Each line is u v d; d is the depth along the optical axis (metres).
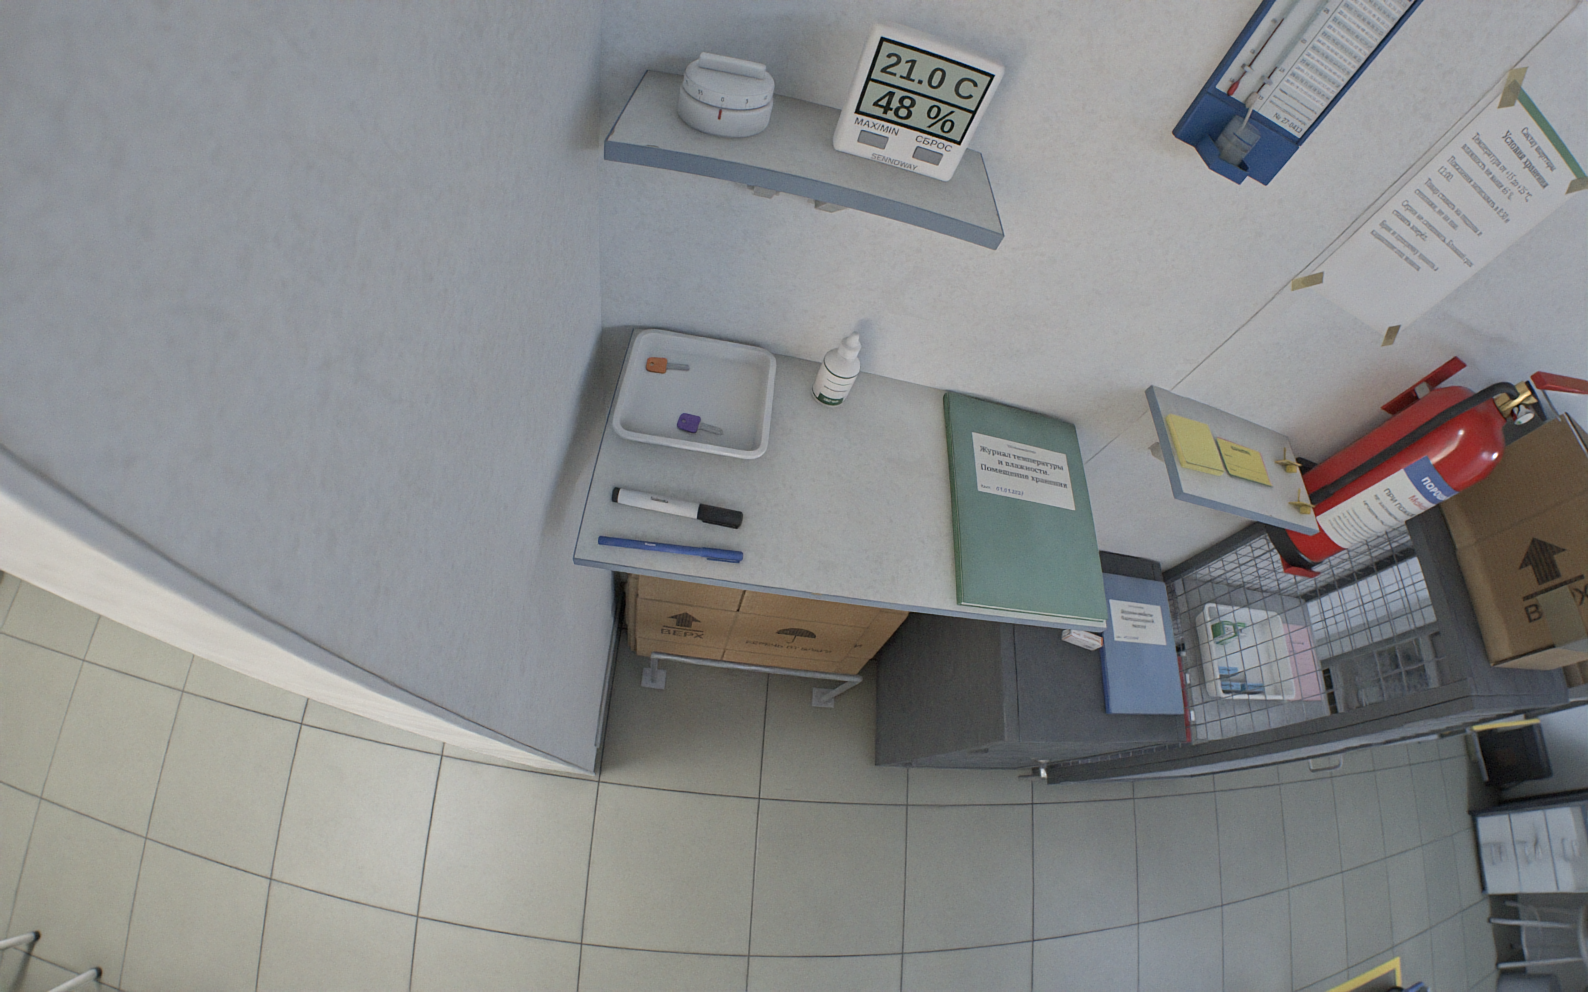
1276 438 0.771
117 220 0.081
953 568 0.668
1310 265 0.507
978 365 0.732
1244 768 1.441
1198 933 1.506
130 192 0.081
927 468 0.718
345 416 0.202
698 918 1.271
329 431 0.192
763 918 1.305
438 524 0.317
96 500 0.091
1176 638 1.777
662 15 0.371
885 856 1.436
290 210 0.139
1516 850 1.743
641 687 1.479
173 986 0.832
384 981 1.014
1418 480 0.601
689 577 0.592
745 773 1.451
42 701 0.963
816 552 0.635
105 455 0.092
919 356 0.726
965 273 0.601
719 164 0.375
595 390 0.748
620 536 0.589
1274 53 0.326
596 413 0.788
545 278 0.433
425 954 1.071
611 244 0.586
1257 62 0.337
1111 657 1.072
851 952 1.311
